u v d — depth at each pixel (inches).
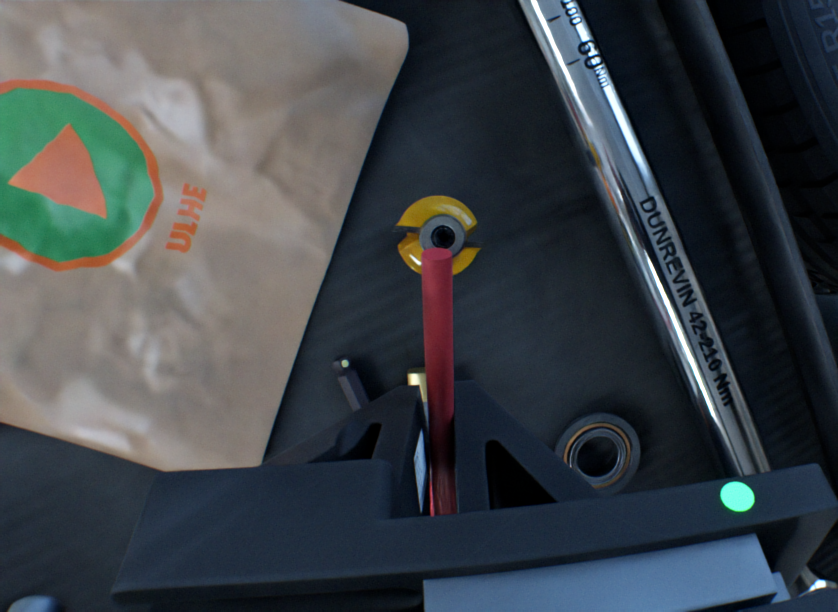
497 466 4.55
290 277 7.79
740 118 8.84
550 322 8.97
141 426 7.06
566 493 3.99
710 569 2.69
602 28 8.84
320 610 2.71
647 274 8.36
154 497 2.67
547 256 8.88
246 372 7.58
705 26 8.56
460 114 8.36
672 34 9.25
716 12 16.05
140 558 2.43
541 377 8.99
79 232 6.95
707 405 8.78
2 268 6.65
